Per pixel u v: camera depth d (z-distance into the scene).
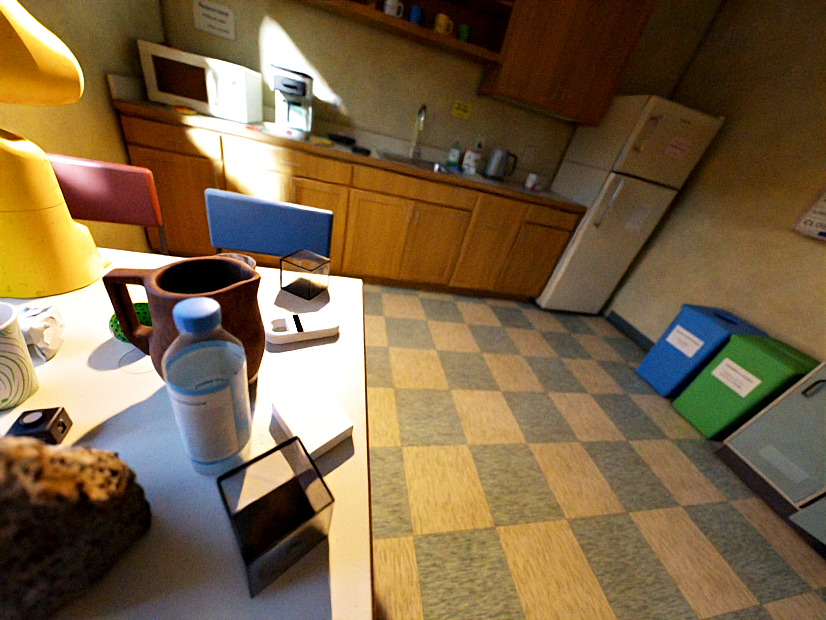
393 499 1.028
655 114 1.807
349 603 0.267
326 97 2.030
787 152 1.715
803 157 1.651
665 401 1.868
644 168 1.988
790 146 1.705
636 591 0.957
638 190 2.070
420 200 1.940
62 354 0.410
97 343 0.437
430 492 1.076
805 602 1.041
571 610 0.878
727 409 1.579
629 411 1.708
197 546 0.276
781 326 1.665
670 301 2.239
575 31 1.777
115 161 1.482
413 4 1.841
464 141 2.323
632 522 1.150
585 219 2.196
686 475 1.405
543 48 1.804
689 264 2.142
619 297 2.648
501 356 1.880
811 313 1.564
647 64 2.237
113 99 1.408
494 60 1.808
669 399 1.896
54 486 0.169
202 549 0.275
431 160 2.341
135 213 0.942
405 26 1.656
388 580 0.844
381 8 1.827
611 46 1.855
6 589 0.175
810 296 1.574
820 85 1.616
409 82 2.060
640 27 1.819
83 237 0.534
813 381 1.255
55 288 0.496
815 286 1.561
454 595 0.848
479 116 2.245
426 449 1.217
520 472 1.225
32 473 0.162
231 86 1.583
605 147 2.075
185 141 1.550
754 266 1.802
